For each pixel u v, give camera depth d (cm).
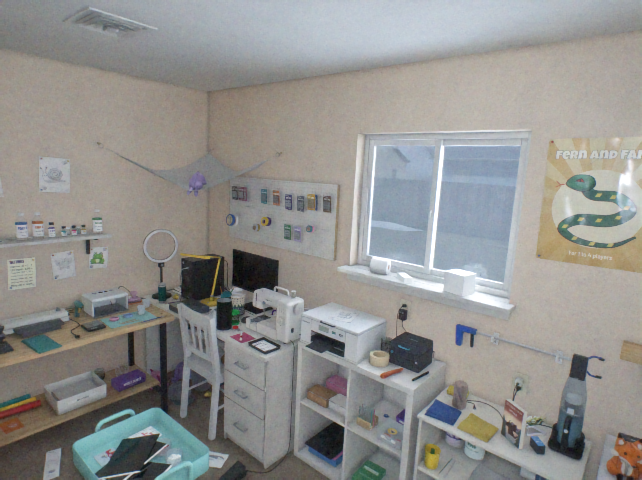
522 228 196.0
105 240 299.1
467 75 205.8
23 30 201.4
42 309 274.0
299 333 255.5
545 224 189.1
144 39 206.5
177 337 354.6
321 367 262.7
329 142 267.4
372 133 249.8
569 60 177.1
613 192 171.4
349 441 232.3
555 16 151.9
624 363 174.8
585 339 183.4
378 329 232.9
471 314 216.5
